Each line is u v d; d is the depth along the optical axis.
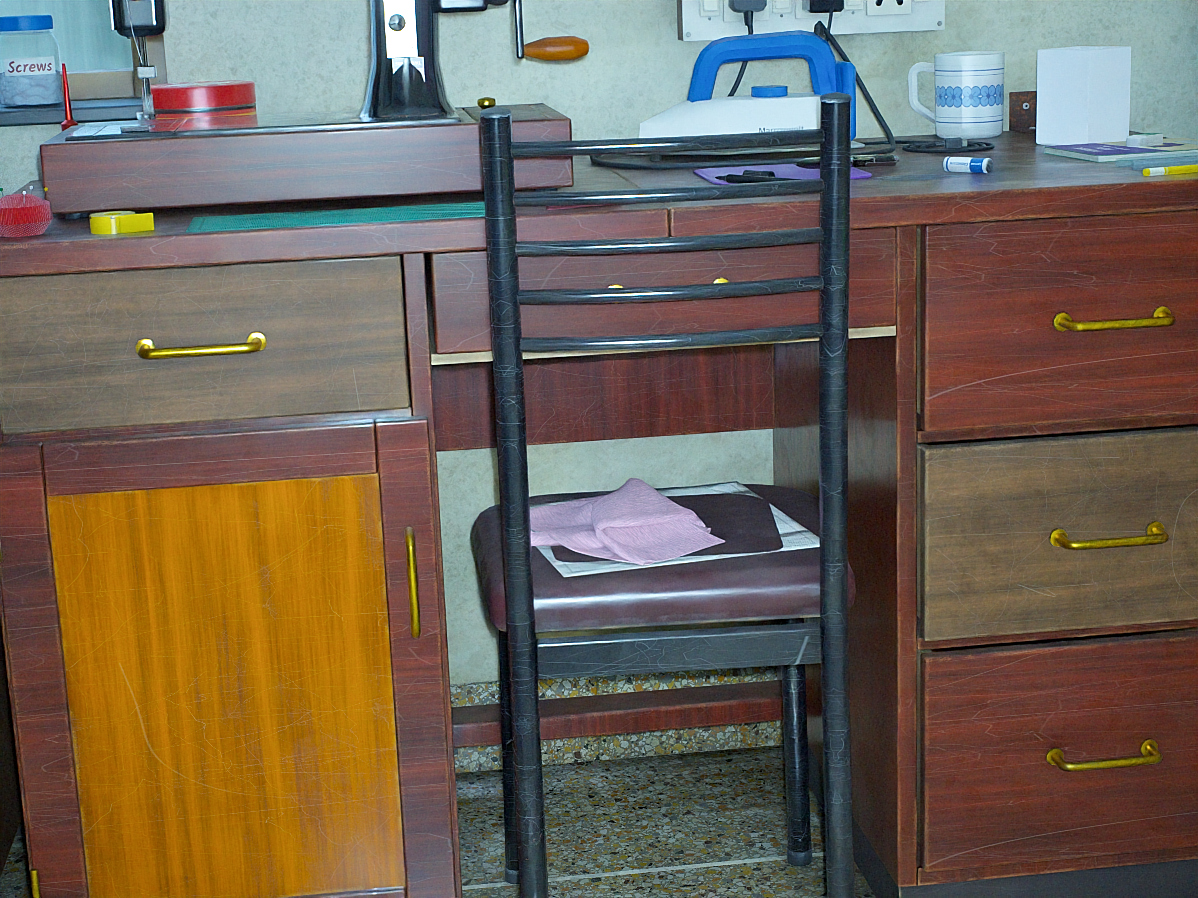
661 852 2.224
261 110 2.262
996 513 1.867
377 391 1.763
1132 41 2.377
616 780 2.426
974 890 2.009
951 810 1.932
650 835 2.269
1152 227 1.822
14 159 2.239
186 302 1.723
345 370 1.755
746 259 1.779
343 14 2.250
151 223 1.728
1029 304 1.824
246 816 1.845
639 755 2.492
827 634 1.791
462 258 1.746
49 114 2.222
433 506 1.795
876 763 2.014
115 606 1.783
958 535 1.867
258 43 2.245
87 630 1.785
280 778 1.841
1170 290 1.839
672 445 2.417
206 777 1.831
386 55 1.917
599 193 1.648
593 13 2.286
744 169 2.014
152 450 1.748
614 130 2.320
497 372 1.704
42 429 1.732
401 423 1.772
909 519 1.876
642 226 1.743
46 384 1.724
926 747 1.913
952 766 1.921
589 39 2.292
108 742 1.811
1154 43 2.381
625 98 2.313
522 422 1.721
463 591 2.425
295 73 2.258
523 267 1.755
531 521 1.983
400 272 1.742
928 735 1.910
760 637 1.789
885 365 1.877
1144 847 1.969
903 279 1.821
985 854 1.948
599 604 1.797
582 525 1.941
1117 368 1.849
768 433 2.430
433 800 1.858
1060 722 1.926
